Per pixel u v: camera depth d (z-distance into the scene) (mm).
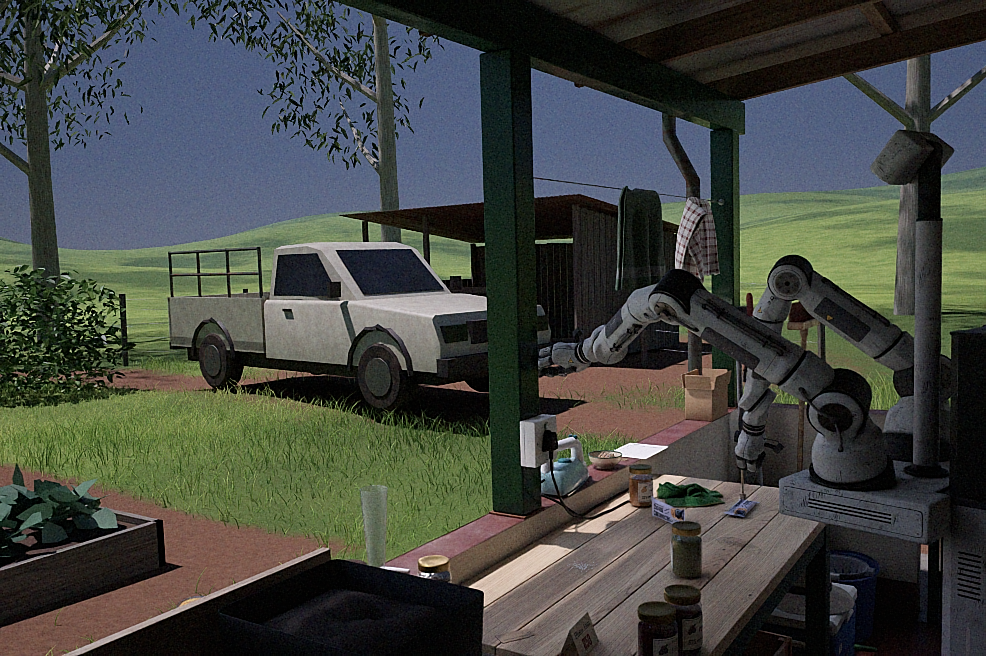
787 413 3749
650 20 3112
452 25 1978
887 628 3477
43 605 4040
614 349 2132
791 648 2569
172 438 7356
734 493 2691
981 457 1698
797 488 1858
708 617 1777
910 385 2066
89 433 7460
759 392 2277
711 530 2337
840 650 2819
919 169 1850
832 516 1802
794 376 1773
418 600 1453
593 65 2586
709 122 3495
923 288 1853
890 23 3367
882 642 3354
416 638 1220
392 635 1276
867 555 3557
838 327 2116
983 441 1693
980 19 3286
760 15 2818
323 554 1591
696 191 4163
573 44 2476
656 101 3003
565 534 2339
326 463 6576
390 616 1390
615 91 2785
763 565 2063
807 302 2129
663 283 1869
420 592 1450
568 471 2490
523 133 2224
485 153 2234
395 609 1401
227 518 5394
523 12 2240
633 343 13270
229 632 1312
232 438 7131
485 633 1732
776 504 2560
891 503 1709
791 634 2827
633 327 2012
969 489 1719
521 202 2222
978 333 1686
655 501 2446
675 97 3152
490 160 2227
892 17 3444
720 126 3613
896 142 1822
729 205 3707
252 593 1450
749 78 3773
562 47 2421
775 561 2088
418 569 1813
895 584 3567
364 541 4708
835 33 3566
